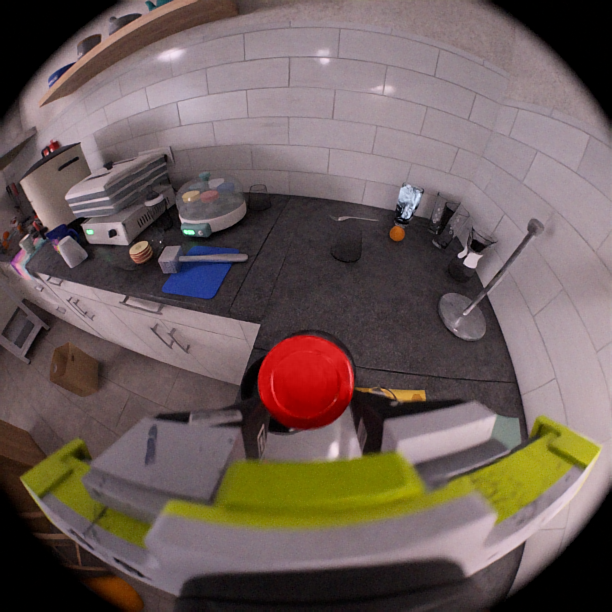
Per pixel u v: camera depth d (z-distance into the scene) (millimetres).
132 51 309
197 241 602
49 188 441
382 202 762
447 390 345
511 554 117
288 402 93
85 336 1310
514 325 387
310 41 361
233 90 504
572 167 185
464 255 490
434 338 418
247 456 61
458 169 578
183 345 778
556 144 208
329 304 465
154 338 812
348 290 493
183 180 806
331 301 471
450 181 621
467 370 369
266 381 95
